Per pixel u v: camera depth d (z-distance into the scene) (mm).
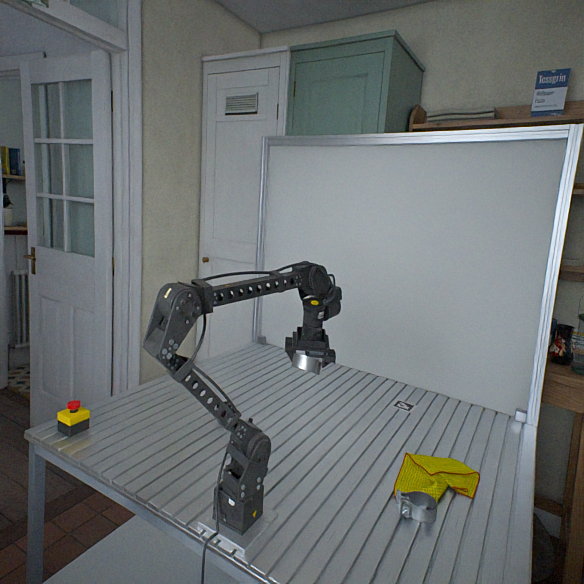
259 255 2427
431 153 1929
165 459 1328
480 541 1113
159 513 1122
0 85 3639
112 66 2314
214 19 2747
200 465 1304
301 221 2308
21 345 3898
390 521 1143
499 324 1843
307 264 1104
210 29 2727
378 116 2154
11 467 2585
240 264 2685
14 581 1875
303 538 1056
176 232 2667
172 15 2467
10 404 3301
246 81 2538
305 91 2359
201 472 1272
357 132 2221
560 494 2391
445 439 1591
